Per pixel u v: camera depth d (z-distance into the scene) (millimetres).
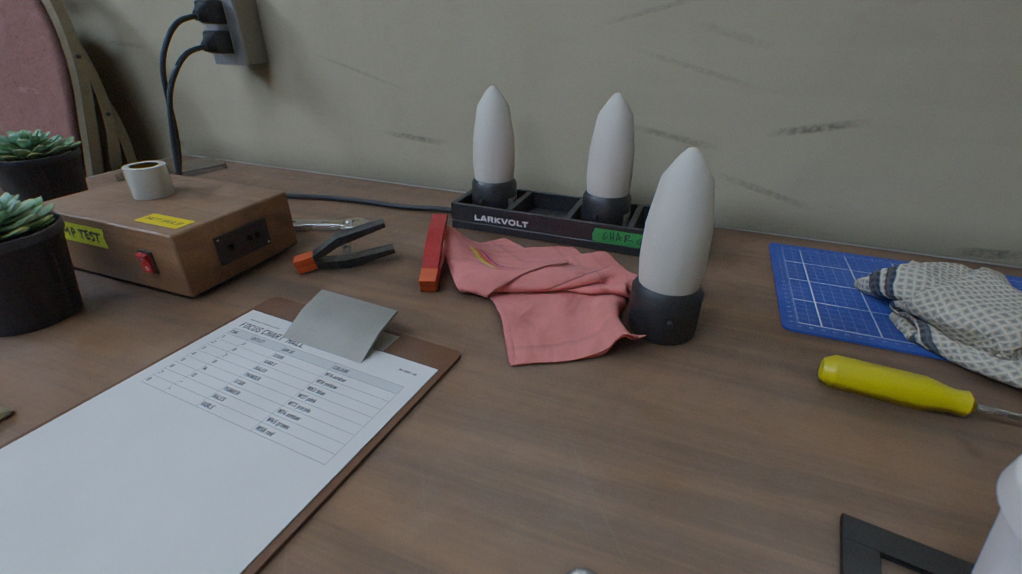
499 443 340
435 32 730
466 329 464
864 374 377
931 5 523
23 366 409
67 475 308
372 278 552
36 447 328
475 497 302
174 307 494
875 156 603
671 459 329
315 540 276
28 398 375
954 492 308
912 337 443
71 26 871
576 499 301
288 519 283
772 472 321
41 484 302
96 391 383
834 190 635
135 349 431
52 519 281
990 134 554
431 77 764
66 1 967
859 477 318
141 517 283
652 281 425
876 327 468
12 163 632
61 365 411
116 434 339
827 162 624
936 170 587
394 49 765
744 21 588
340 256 577
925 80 553
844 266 584
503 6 679
